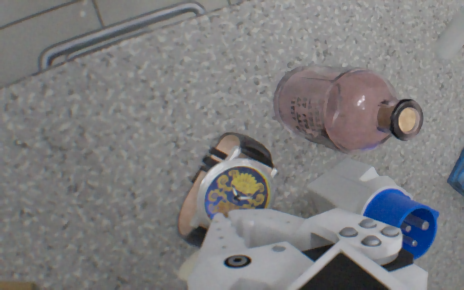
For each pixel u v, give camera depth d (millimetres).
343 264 89
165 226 229
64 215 192
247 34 259
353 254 91
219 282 101
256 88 265
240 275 106
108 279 206
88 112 201
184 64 234
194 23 237
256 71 264
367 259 88
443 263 391
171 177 231
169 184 230
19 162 177
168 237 230
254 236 165
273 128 273
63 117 192
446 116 384
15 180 175
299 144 287
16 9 765
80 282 195
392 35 337
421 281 121
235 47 254
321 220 141
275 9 271
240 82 257
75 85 196
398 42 342
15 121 175
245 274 107
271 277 107
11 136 174
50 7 817
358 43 316
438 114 376
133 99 216
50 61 256
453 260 401
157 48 224
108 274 206
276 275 108
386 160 339
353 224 140
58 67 190
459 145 397
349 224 140
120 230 212
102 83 205
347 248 93
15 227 173
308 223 141
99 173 205
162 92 227
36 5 795
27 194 179
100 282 203
